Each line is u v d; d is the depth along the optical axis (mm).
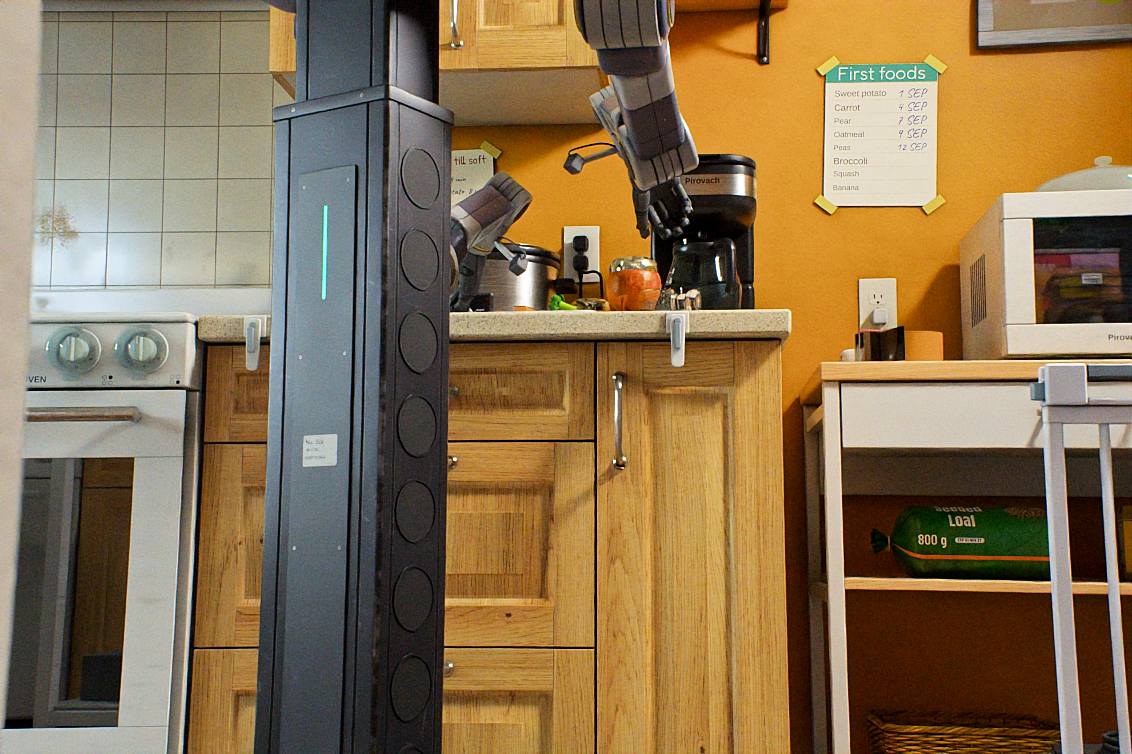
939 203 2683
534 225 2752
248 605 2097
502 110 2685
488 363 2112
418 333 1442
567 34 2448
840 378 2228
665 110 1742
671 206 2264
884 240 2688
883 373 2223
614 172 2751
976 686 2572
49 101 2857
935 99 2710
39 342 2115
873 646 2595
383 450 1385
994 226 2334
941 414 2214
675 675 2031
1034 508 2344
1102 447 1703
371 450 1389
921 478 2585
